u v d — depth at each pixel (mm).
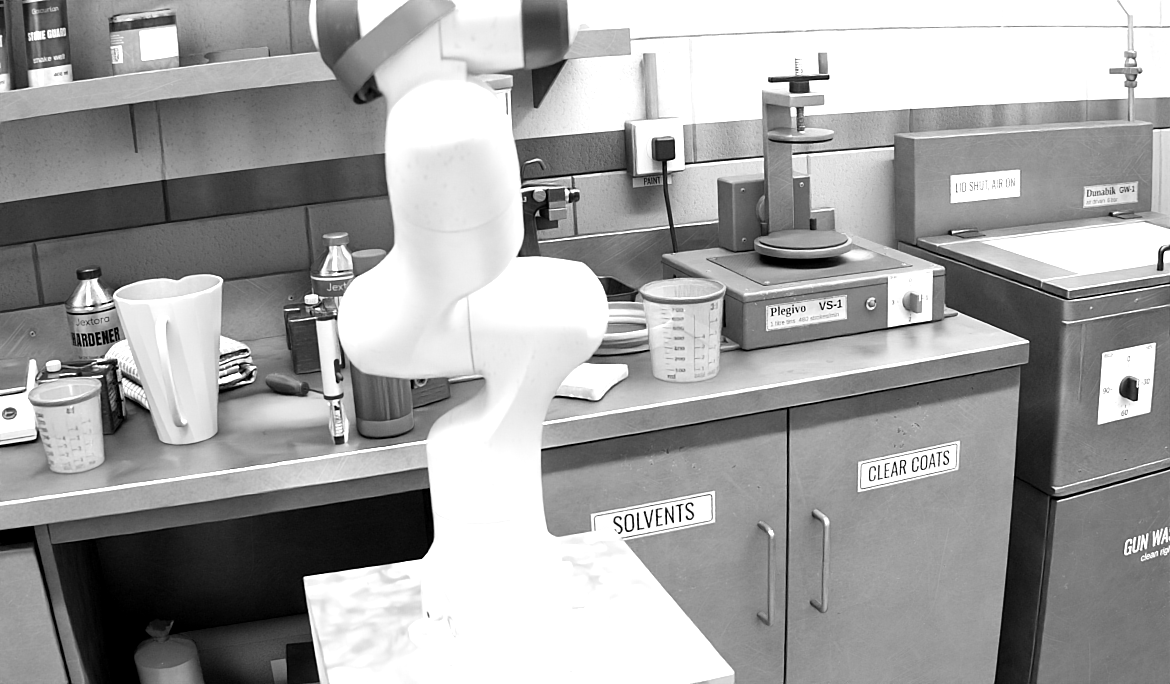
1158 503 2048
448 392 1679
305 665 1856
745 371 1727
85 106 1659
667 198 2138
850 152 2299
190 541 2068
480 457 1230
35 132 1846
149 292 1587
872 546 1798
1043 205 2346
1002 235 2257
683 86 2166
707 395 1641
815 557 1770
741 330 1809
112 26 1717
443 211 1039
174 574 2073
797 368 1726
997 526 1869
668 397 1641
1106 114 2470
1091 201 2383
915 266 1896
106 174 1899
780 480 1719
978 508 1847
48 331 1905
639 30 2117
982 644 1923
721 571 1725
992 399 1805
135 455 1524
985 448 1823
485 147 1009
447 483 1248
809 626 1798
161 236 1952
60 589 1464
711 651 1256
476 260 1094
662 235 2196
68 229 1900
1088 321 1891
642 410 1613
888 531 1801
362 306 1197
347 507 2143
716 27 2158
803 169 2276
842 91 2263
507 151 1038
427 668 1252
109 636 1946
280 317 2022
